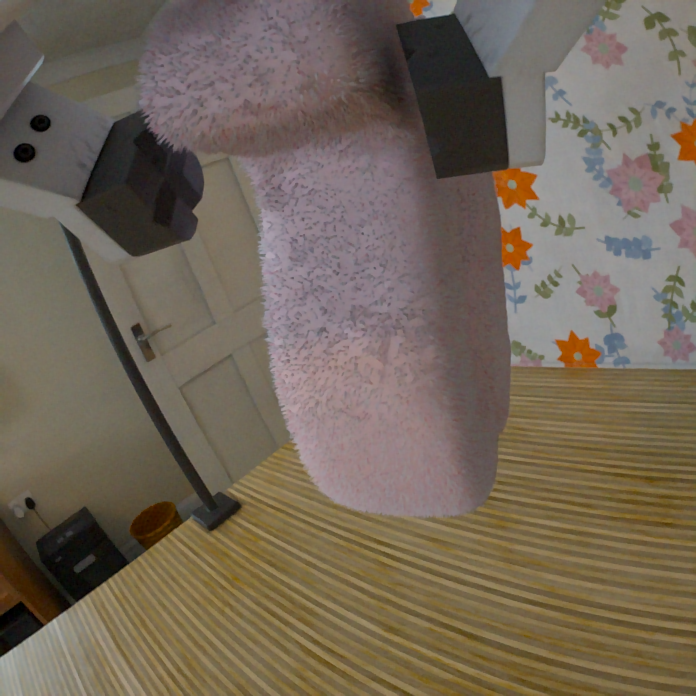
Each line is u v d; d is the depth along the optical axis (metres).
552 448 0.508
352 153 0.069
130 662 0.393
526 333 0.676
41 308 1.805
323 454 0.091
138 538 1.840
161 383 1.738
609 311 0.563
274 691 0.330
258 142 0.059
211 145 0.055
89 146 0.057
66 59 1.673
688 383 0.485
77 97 1.819
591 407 0.542
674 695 0.185
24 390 1.746
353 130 0.064
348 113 0.056
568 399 0.580
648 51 0.352
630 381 0.551
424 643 0.338
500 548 0.407
